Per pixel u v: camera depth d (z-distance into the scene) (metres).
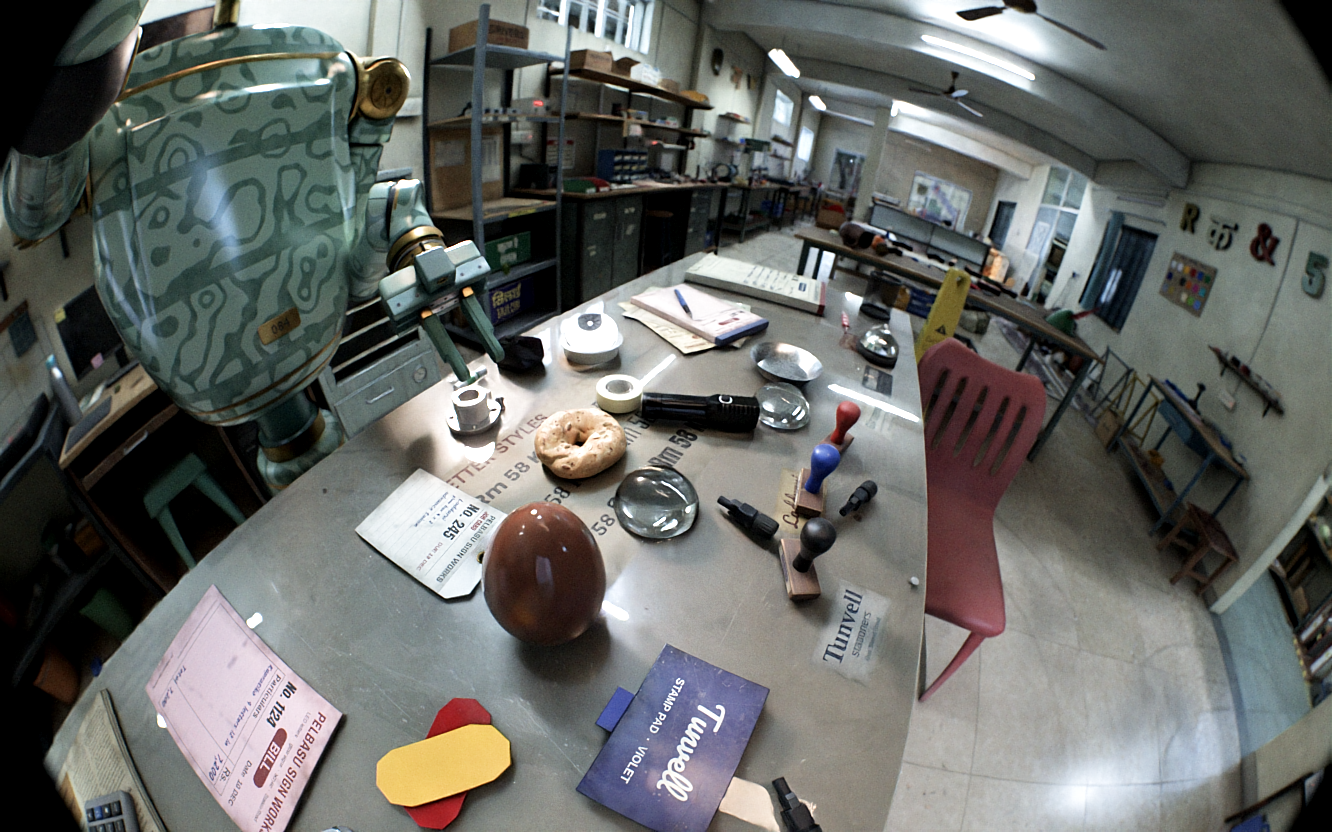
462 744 0.177
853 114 6.951
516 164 2.188
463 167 1.823
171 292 0.170
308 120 0.251
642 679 0.247
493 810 0.155
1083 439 2.371
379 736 0.169
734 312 0.730
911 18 2.186
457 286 0.351
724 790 0.176
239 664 0.151
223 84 0.125
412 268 0.326
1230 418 1.155
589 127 2.593
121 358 0.456
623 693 0.221
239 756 0.099
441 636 0.242
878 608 0.307
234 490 1.081
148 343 0.159
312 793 0.115
